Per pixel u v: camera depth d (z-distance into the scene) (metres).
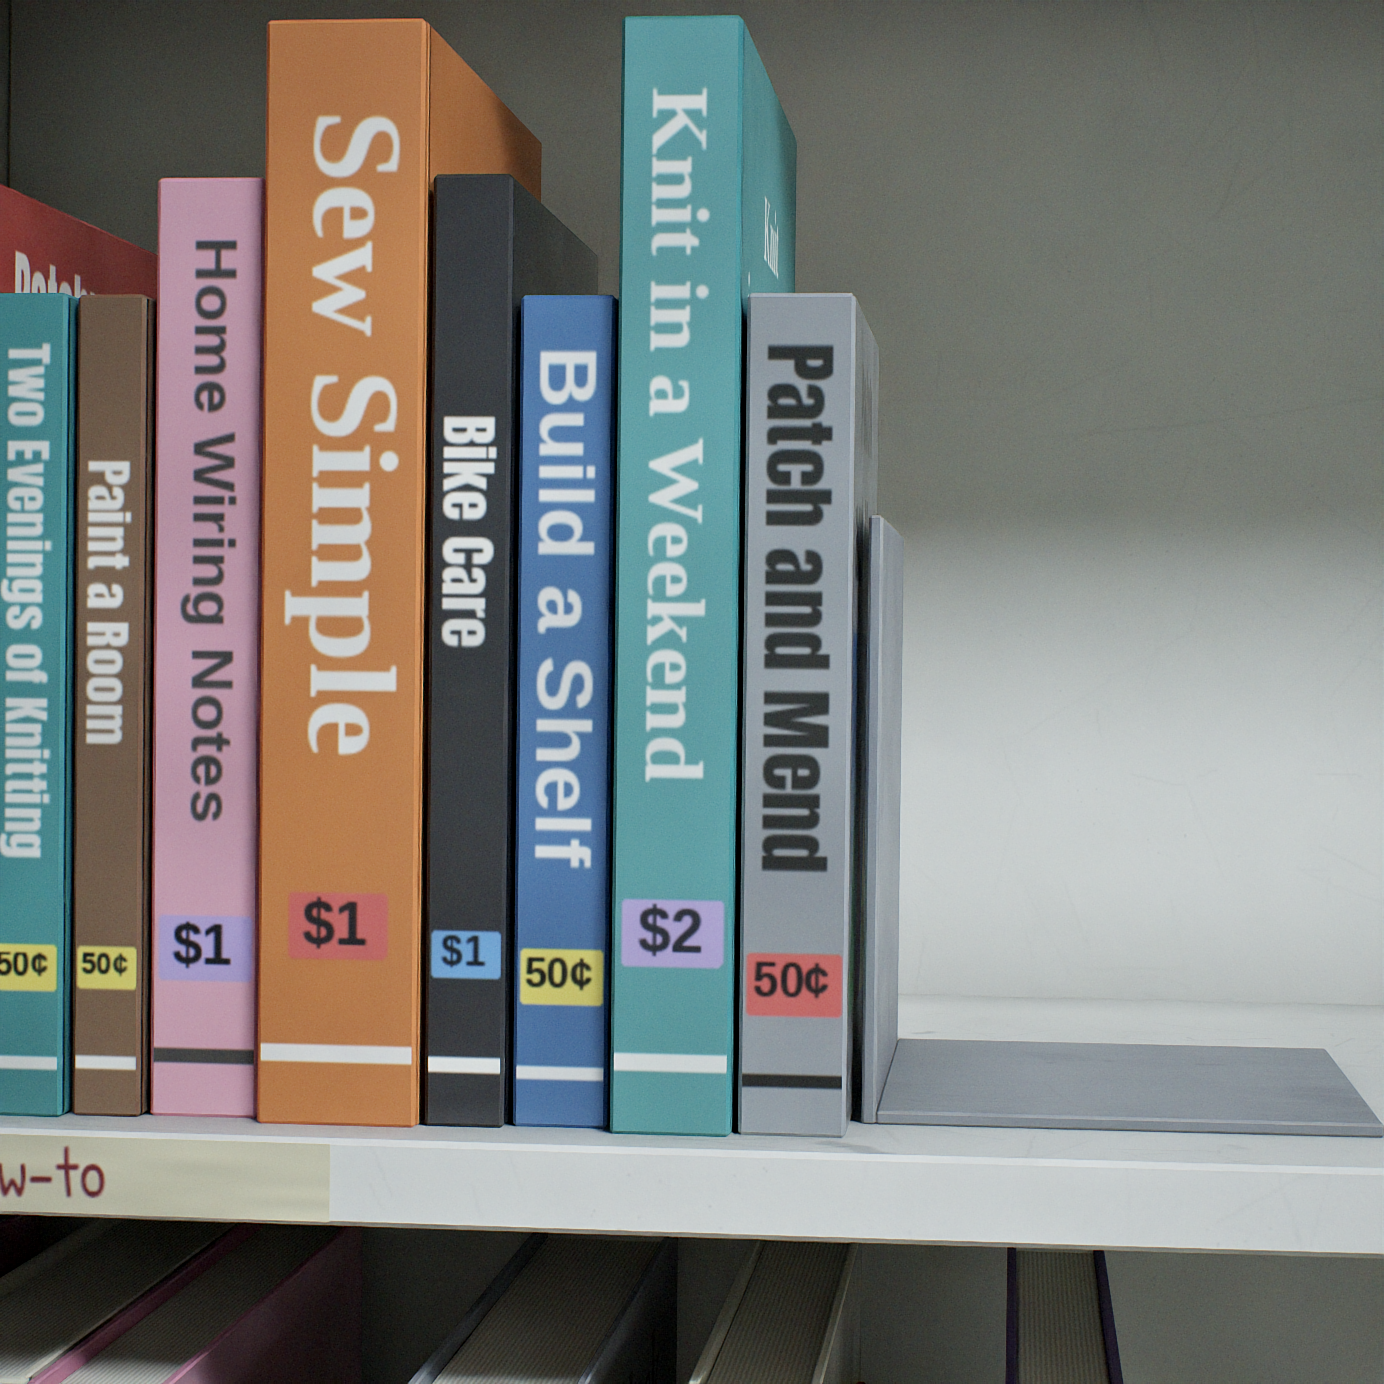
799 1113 0.624
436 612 0.630
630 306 0.622
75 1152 0.620
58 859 0.637
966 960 0.880
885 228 0.879
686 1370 0.891
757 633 0.623
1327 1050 0.767
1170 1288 0.875
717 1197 0.607
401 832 0.629
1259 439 0.868
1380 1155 0.609
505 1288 0.760
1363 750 0.867
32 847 0.637
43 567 0.636
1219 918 0.872
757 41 0.882
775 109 0.704
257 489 0.637
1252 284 0.868
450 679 0.630
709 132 0.619
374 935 0.630
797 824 0.623
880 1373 0.885
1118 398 0.873
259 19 0.898
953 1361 0.882
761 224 0.670
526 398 0.630
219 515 0.638
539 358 0.630
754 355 0.622
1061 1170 0.599
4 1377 0.648
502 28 0.890
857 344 0.630
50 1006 0.637
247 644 0.638
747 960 0.624
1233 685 0.870
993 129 0.875
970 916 0.880
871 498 0.699
